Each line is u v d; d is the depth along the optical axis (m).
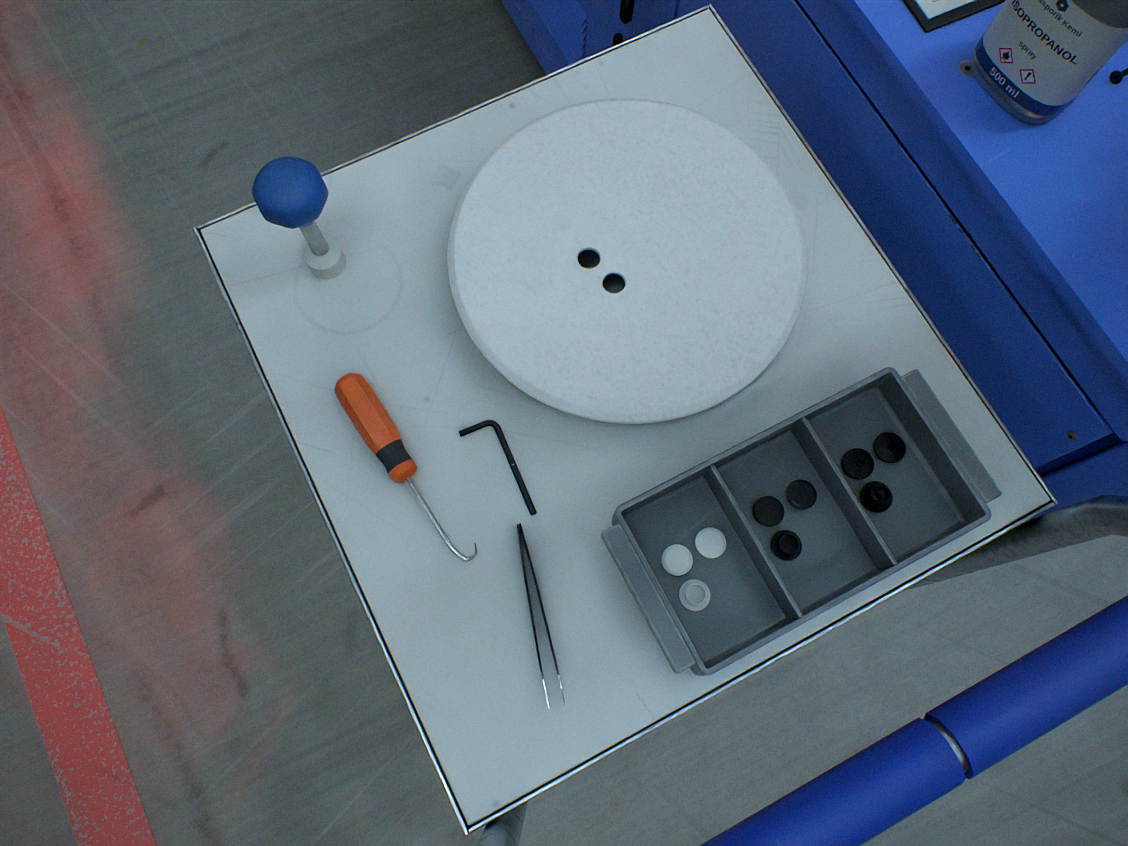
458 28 1.661
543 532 0.596
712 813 1.264
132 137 1.588
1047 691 0.374
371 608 0.581
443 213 0.667
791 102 0.844
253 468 1.409
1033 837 1.257
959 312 0.753
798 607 0.578
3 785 1.270
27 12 1.666
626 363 0.592
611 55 0.710
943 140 0.675
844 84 0.756
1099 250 0.616
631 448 0.614
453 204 0.669
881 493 0.595
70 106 1.606
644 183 0.632
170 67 1.632
